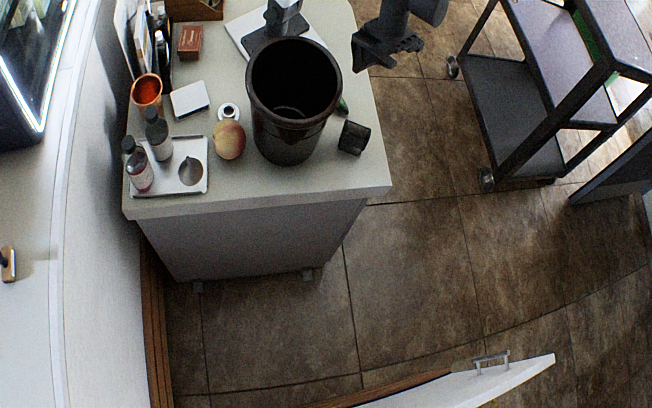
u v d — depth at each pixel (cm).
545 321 177.5
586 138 231.5
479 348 166.6
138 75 89.6
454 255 179.9
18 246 50.3
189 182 86.8
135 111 91.1
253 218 106.2
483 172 193.4
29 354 45.2
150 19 91.3
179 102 91.7
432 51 221.8
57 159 57.1
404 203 183.8
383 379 154.9
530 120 194.7
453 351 164.1
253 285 158.3
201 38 98.7
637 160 158.3
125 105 100.4
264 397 144.1
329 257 154.7
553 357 70.3
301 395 147.0
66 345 50.2
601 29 103.0
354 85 105.6
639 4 392.1
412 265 174.2
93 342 63.0
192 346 145.1
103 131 80.2
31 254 50.6
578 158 179.5
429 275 174.2
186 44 95.8
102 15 74.6
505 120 189.8
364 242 173.6
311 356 153.1
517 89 200.6
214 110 95.2
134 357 90.0
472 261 180.6
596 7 108.6
